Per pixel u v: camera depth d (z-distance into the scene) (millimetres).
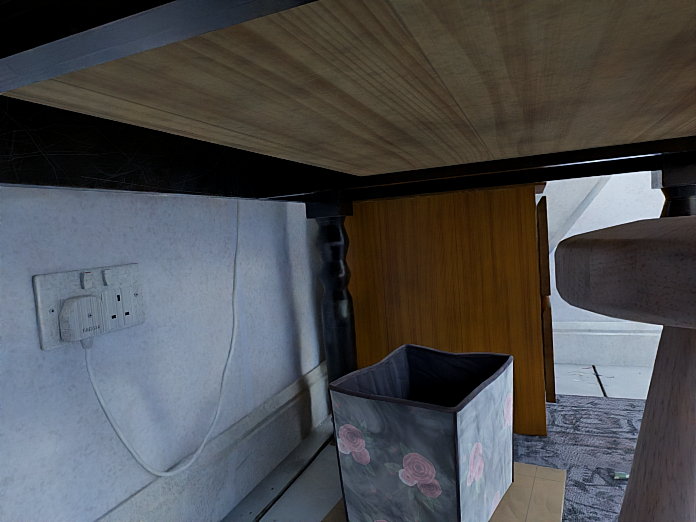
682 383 188
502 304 958
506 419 746
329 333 969
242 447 823
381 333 1066
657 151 512
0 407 474
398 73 219
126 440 580
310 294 1136
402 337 1047
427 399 868
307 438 1039
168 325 695
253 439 855
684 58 229
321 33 168
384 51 190
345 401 676
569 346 1405
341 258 966
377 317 1066
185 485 693
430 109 293
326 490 825
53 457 523
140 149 504
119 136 479
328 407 1162
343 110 279
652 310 172
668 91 293
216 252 808
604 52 211
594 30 185
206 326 775
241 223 881
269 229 973
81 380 559
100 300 579
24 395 497
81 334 529
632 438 919
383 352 1068
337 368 969
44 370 518
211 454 751
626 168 764
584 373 1322
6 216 488
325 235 952
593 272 193
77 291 550
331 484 843
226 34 163
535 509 711
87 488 560
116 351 608
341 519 723
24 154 388
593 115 349
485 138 413
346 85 231
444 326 1008
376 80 227
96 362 579
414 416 609
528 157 562
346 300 965
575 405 1097
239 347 857
